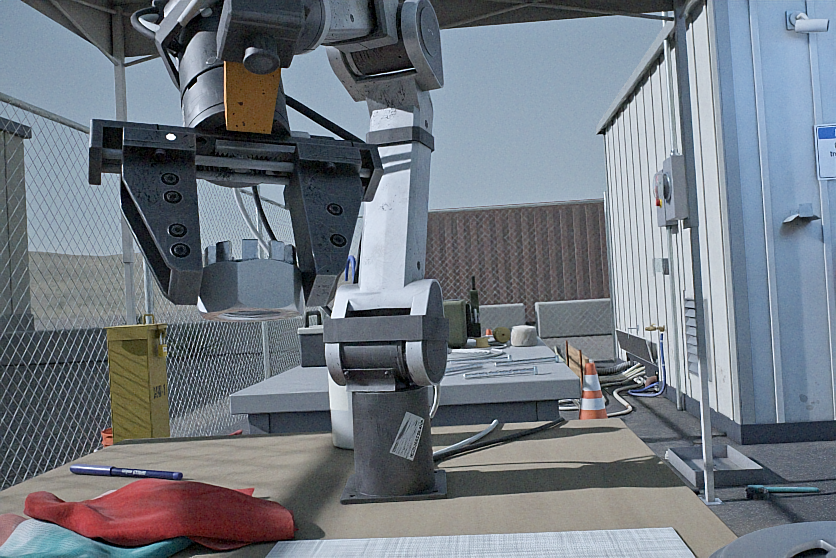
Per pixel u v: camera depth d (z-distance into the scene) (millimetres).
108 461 893
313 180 407
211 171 409
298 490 712
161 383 2894
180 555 544
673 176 5014
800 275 4208
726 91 4238
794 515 2946
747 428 4208
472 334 2328
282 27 366
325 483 733
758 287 4226
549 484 682
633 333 7304
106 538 544
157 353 2876
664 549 496
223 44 372
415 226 702
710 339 4746
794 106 4222
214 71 418
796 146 4218
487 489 677
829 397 4188
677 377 5412
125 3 3443
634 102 6546
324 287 377
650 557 483
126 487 630
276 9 363
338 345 678
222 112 400
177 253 349
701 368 3188
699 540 513
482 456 811
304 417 1474
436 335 672
